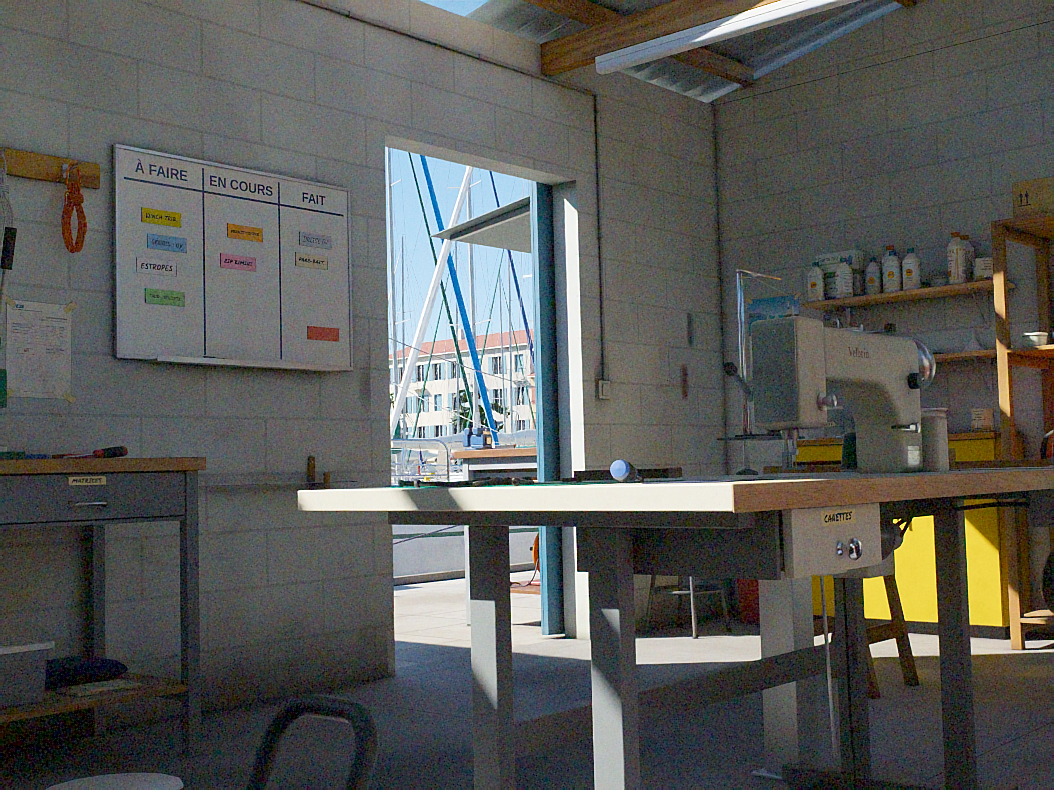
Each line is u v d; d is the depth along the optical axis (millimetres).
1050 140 5689
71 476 3369
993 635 5521
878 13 6441
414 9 5235
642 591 6160
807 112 6514
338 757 3533
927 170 6073
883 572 2755
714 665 4991
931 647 5319
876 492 1919
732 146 6812
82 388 4029
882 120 6235
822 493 1795
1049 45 5704
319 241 4762
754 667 2696
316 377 4737
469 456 6470
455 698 4411
